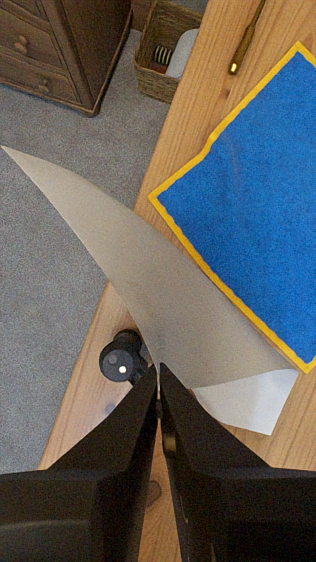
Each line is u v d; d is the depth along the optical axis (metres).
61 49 0.874
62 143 1.278
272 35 0.347
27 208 1.275
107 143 1.280
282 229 0.343
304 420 0.345
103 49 1.067
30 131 1.277
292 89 0.344
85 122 1.280
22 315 1.273
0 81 1.183
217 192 0.339
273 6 0.347
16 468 1.269
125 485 0.065
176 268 0.199
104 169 1.279
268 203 0.343
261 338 0.229
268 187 0.343
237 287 0.343
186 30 1.158
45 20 0.800
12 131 1.276
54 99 1.181
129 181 1.280
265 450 0.344
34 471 0.060
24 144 1.277
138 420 0.083
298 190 0.343
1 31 0.909
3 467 1.269
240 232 0.338
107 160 1.280
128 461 0.068
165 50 1.226
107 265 0.140
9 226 1.274
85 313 1.275
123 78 1.282
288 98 0.344
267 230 0.343
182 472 0.076
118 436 0.076
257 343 0.209
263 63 0.346
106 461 0.068
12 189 1.275
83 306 1.275
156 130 1.282
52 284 1.275
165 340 0.132
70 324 1.274
